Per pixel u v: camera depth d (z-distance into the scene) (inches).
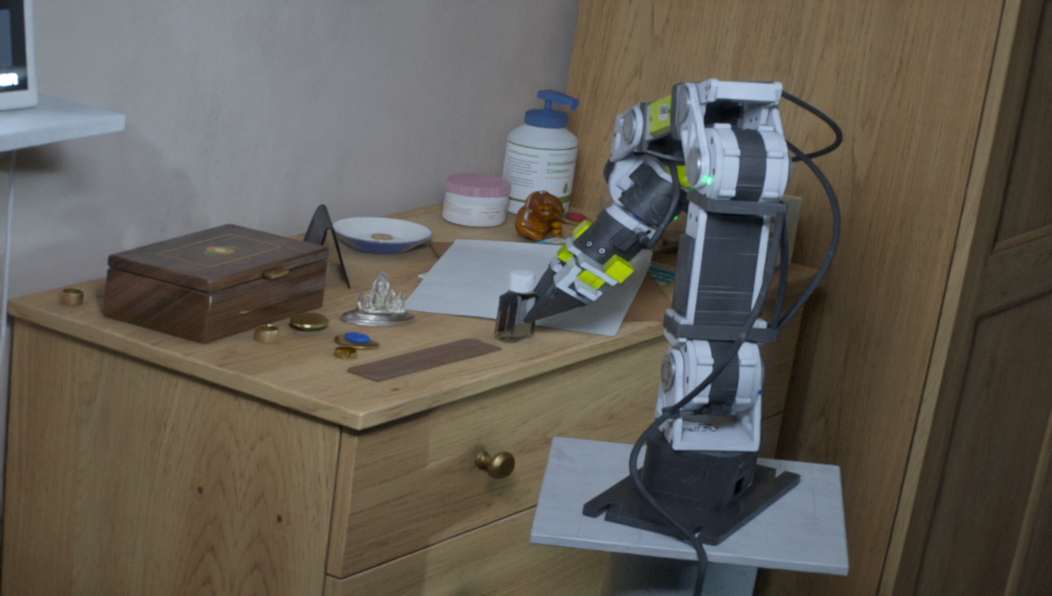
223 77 105.45
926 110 113.33
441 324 100.50
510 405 97.66
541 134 117.10
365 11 111.32
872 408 118.96
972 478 124.71
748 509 89.76
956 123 112.62
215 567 96.27
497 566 101.10
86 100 99.45
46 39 96.48
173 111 103.74
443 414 94.20
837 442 120.56
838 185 116.99
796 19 116.02
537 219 114.07
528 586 103.61
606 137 123.86
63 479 100.10
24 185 98.37
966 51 111.41
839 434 120.38
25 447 100.96
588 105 124.00
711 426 90.42
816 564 86.19
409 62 115.14
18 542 102.77
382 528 93.64
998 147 112.64
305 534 93.01
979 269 115.59
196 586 97.17
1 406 101.70
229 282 95.22
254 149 108.70
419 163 118.48
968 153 112.66
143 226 104.78
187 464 95.70
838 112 116.00
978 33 110.83
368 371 93.54
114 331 95.76
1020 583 134.83
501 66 120.92
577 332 101.12
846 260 117.76
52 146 98.85
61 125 87.61
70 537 100.77
